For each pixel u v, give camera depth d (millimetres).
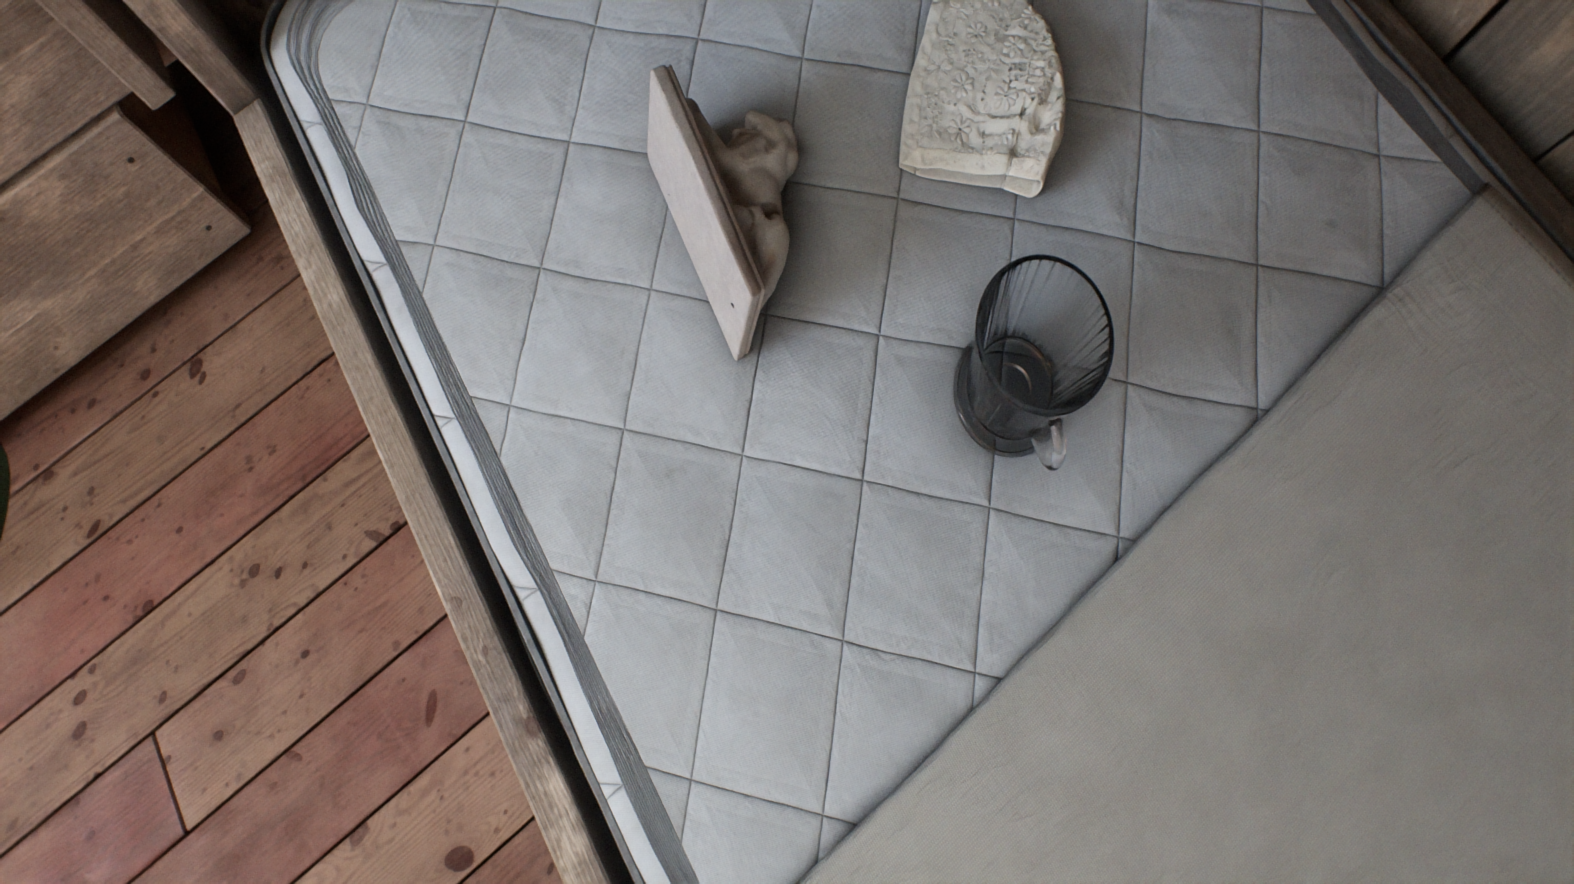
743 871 512
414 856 950
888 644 537
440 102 653
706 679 540
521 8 669
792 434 573
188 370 1108
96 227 965
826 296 595
